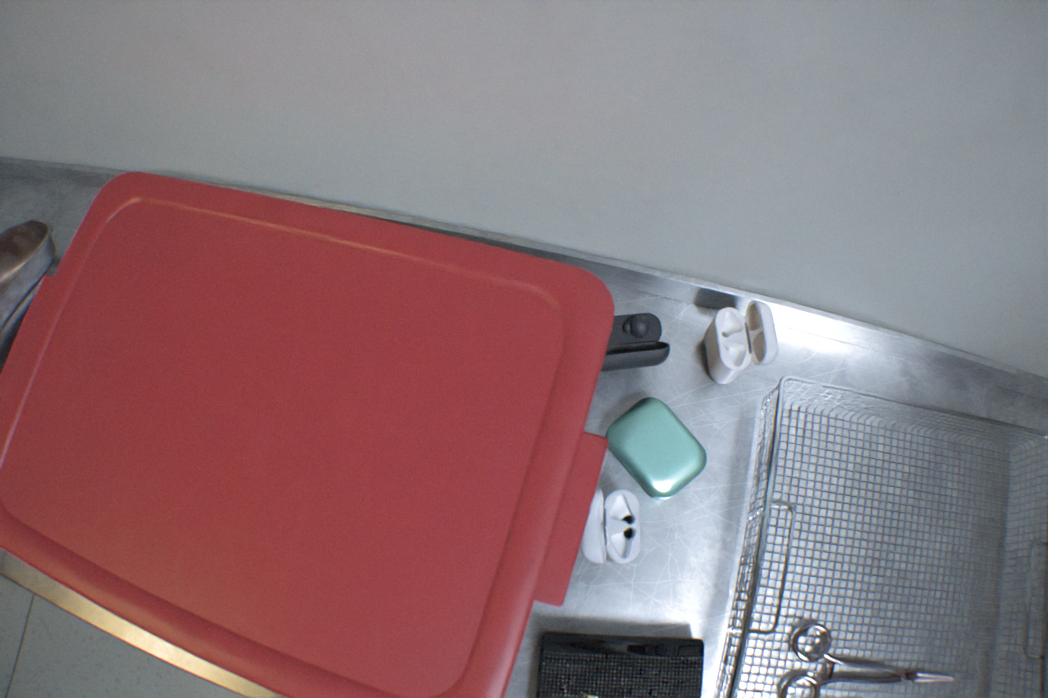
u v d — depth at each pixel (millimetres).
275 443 355
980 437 445
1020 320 384
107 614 428
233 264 392
